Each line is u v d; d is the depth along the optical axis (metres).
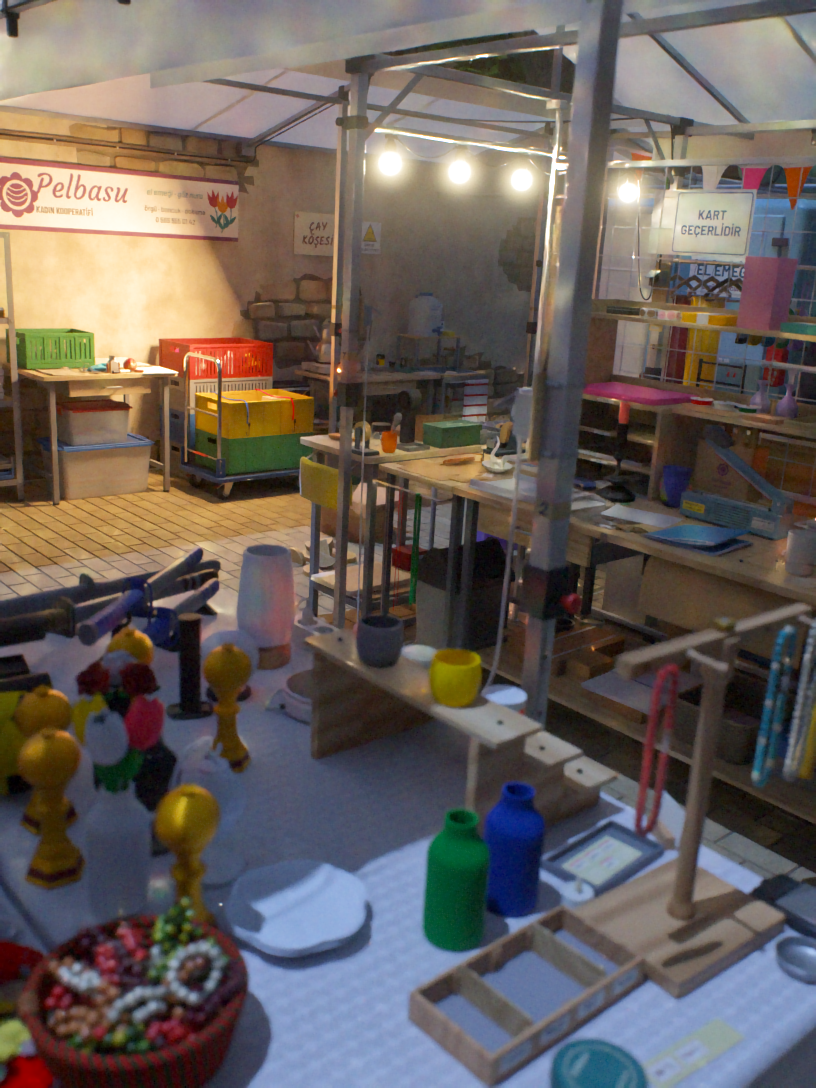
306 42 1.971
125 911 1.149
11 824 1.322
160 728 1.140
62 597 1.849
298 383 7.000
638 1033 1.026
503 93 6.029
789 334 2.982
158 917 1.015
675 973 1.082
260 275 6.946
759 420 3.042
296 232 7.014
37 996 0.929
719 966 1.115
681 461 3.352
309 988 1.061
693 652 1.032
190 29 2.267
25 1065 0.909
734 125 4.123
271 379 6.652
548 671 1.616
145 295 6.451
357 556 5.121
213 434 6.092
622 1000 1.070
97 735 1.073
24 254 5.914
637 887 1.226
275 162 6.804
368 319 3.461
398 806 1.417
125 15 2.484
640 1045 1.011
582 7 1.350
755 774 1.141
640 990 1.086
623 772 3.117
